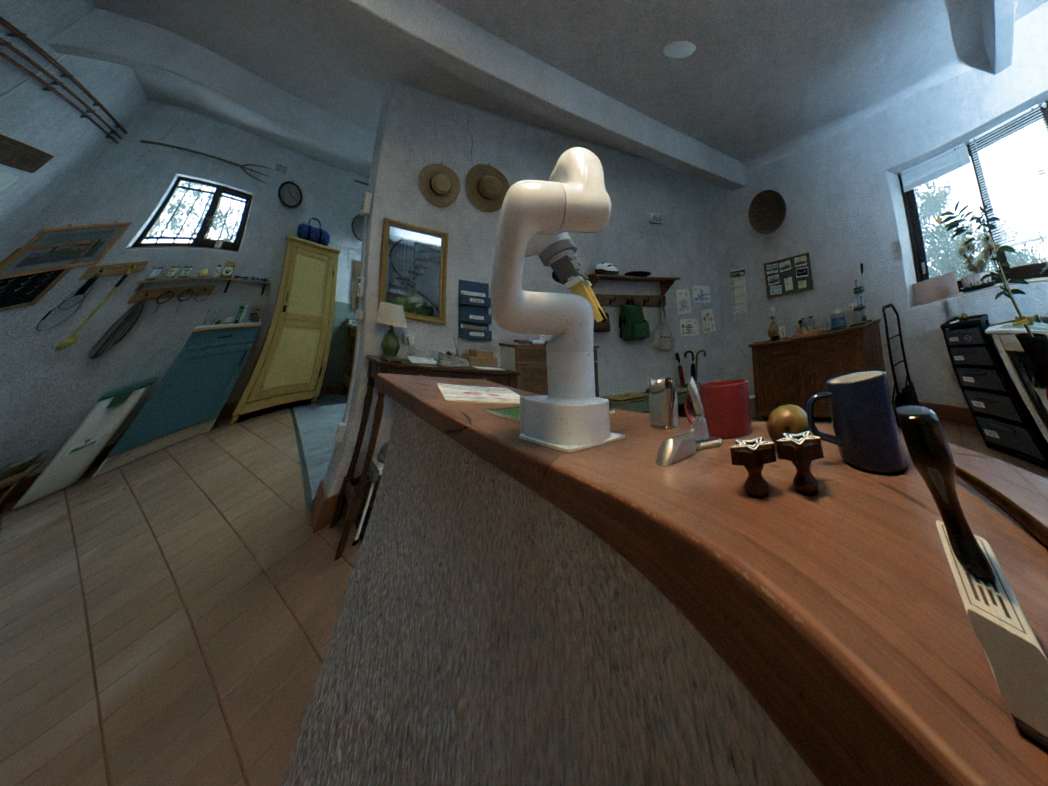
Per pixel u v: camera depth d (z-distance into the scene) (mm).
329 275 4761
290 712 1401
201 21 3157
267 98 3934
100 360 3544
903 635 256
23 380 3376
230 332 3780
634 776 351
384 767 579
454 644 550
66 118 3267
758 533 319
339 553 1867
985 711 233
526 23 3278
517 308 669
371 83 4010
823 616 261
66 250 3661
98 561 2291
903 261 3736
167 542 2262
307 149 5512
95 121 3625
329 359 4455
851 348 3325
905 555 303
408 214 3438
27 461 3187
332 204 5661
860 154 4621
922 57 3954
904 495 362
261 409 3828
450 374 2573
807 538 313
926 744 222
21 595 2236
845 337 3429
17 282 3503
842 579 283
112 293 3667
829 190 4729
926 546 312
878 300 3719
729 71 3912
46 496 3141
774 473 411
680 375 4080
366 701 657
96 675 1707
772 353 3884
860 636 253
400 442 908
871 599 272
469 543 595
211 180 4534
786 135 5136
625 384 3761
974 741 222
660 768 338
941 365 2991
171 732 1454
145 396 3587
